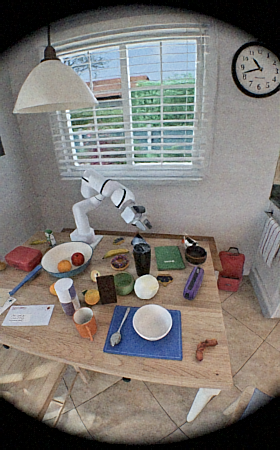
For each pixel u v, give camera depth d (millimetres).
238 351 1306
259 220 1692
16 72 1433
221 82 1252
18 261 1054
